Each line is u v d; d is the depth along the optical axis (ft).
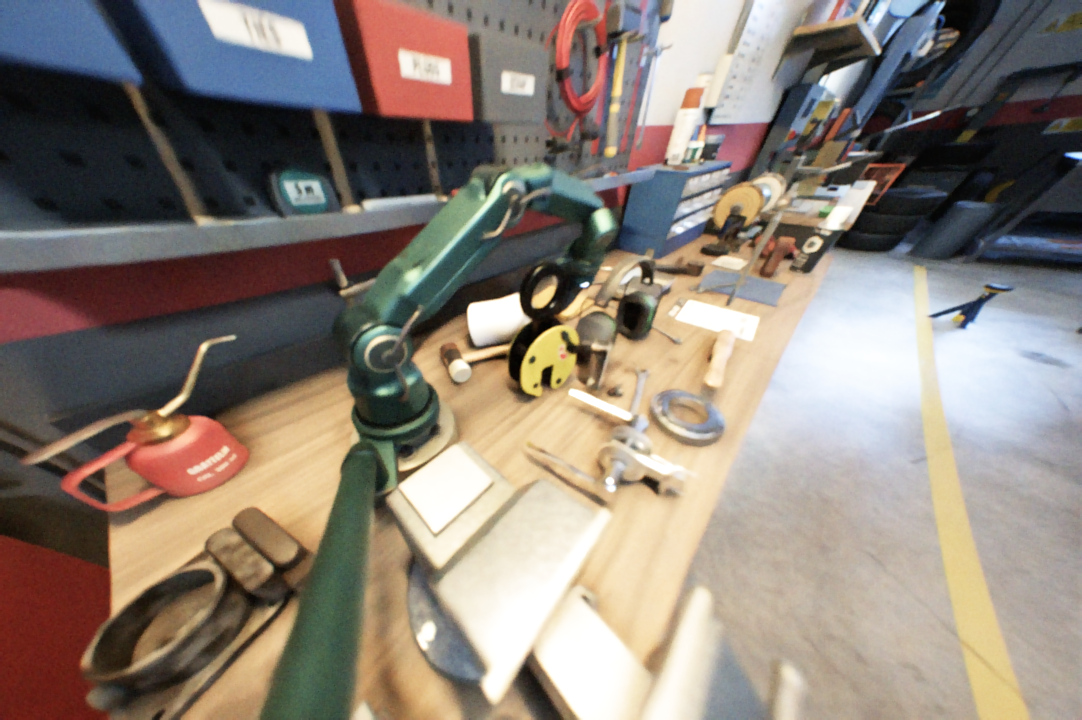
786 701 0.765
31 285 1.259
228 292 1.601
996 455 5.463
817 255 3.474
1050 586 4.047
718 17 3.741
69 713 1.212
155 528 1.262
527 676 0.951
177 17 0.870
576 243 1.797
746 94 5.265
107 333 1.415
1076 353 7.845
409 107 1.284
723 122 5.120
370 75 1.172
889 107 12.153
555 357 1.767
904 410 6.187
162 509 1.316
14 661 1.170
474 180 1.120
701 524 1.321
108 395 1.503
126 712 0.895
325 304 1.934
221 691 0.936
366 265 2.004
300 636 0.373
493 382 1.987
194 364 1.291
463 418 1.732
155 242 1.071
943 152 16.905
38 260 0.963
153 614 0.970
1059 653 3.593
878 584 3.864
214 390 1.667
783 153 7.407
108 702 0.860
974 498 4.831
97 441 1.482
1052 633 3.710
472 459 1.066
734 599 3.615
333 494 1.364
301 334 1.916
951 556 4.183
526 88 1.629
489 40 1.406
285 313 1.807
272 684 0.340
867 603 3.709
